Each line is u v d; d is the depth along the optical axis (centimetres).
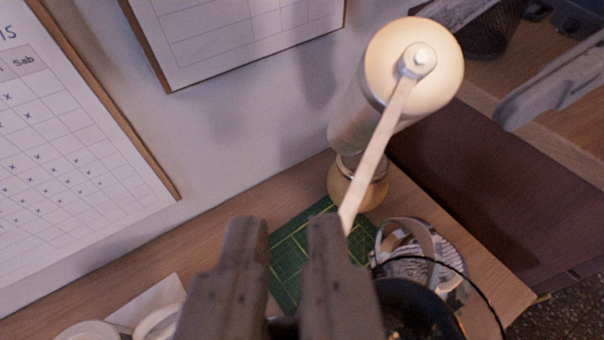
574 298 102.2
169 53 25.8
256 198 46.8
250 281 6.8
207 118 34.4
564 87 14.2
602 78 14.8
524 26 45.1
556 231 37.3
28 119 23.4
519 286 36.9
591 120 32.4
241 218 8.9
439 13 18.7
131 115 29.1
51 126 24.7
